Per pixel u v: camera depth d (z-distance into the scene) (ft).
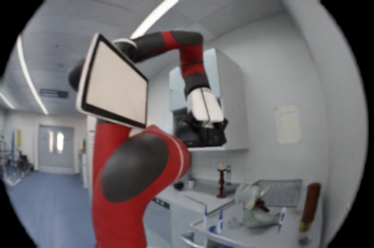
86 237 4.356
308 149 2.780
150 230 4.300
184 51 1.447
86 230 4.977
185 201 3.409
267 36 3.658
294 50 3.012
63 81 7.583
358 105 0.442
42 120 14.559
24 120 11.737
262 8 3.175
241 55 4.458
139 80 1.298
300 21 1.784
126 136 1.014
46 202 6.080
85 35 4.252
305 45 2.678
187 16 4.131
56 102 11.273
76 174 17.628
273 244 1.080
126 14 3.737
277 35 3.374
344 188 0.725
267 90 3.794
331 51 0.827
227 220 2.044
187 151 1.362
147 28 4.440
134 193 0.745
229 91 3.666
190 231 1.885
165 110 7.456
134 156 0.773
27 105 10.025
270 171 3.558
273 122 3.634
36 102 9.987
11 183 3.969
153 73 8.360
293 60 3.089
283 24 3.116
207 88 1.587
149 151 0.819
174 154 0.972
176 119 4.643
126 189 0.723
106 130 0.914
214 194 3.883
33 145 12.789
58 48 4.145
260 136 3.910
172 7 3.676
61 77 6.998
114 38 4.914
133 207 0.758
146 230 4.508
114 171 0.736
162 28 4.715
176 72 4.668
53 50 4.274
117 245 0.718
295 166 3.014
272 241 1.151
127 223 0.750
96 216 0.722
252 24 4.031
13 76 3.898
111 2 3.001
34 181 8.939
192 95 1.475
